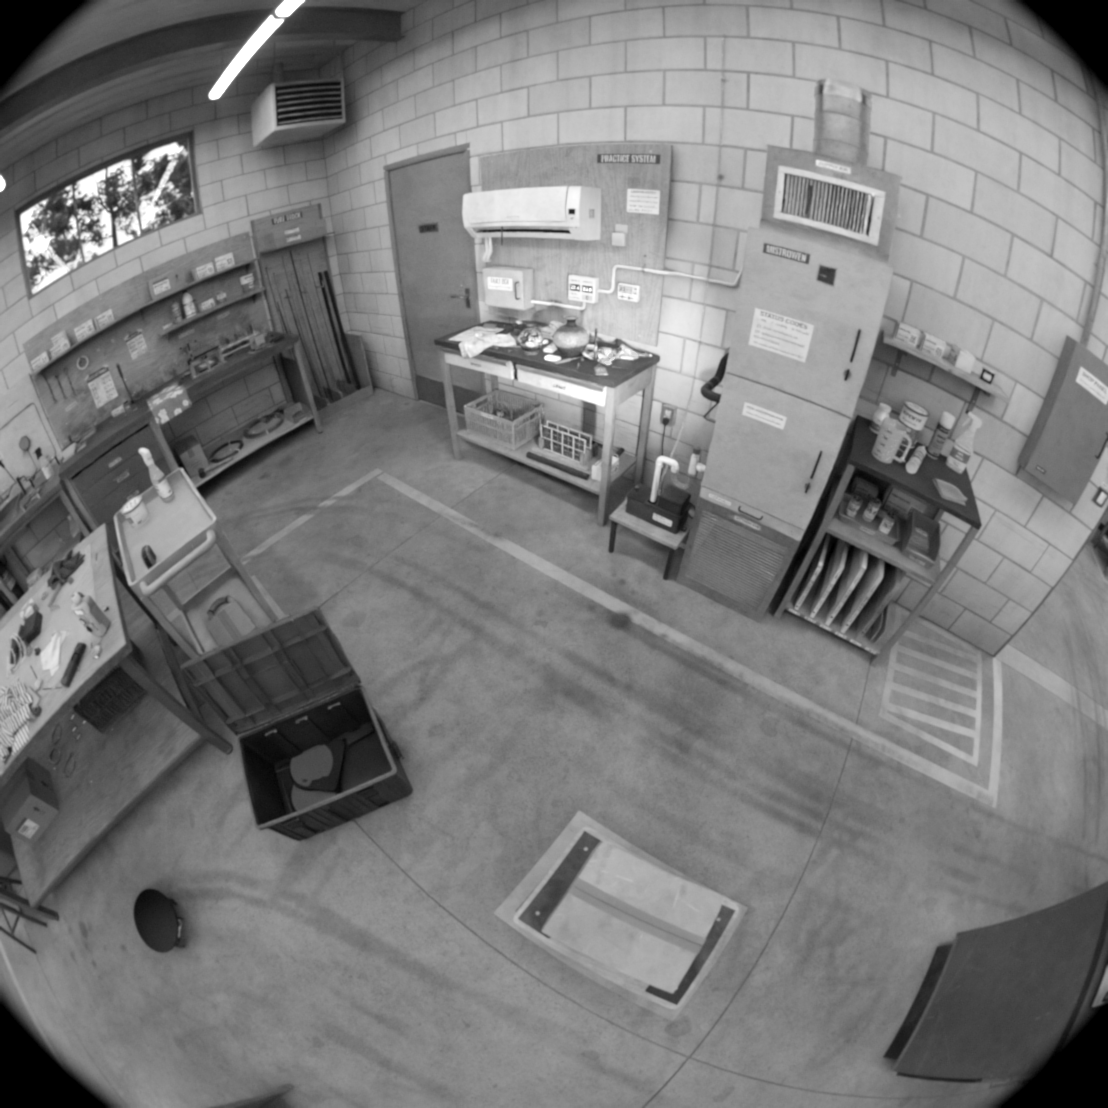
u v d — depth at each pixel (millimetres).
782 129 1098
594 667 1828
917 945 764
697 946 738
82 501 1828
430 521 2530
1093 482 901
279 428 3174
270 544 2397
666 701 1699
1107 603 1742
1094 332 628
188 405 2305
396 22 1357
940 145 712
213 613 1806
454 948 1004
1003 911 679
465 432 2857
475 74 1556
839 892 1036
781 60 854
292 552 2345
